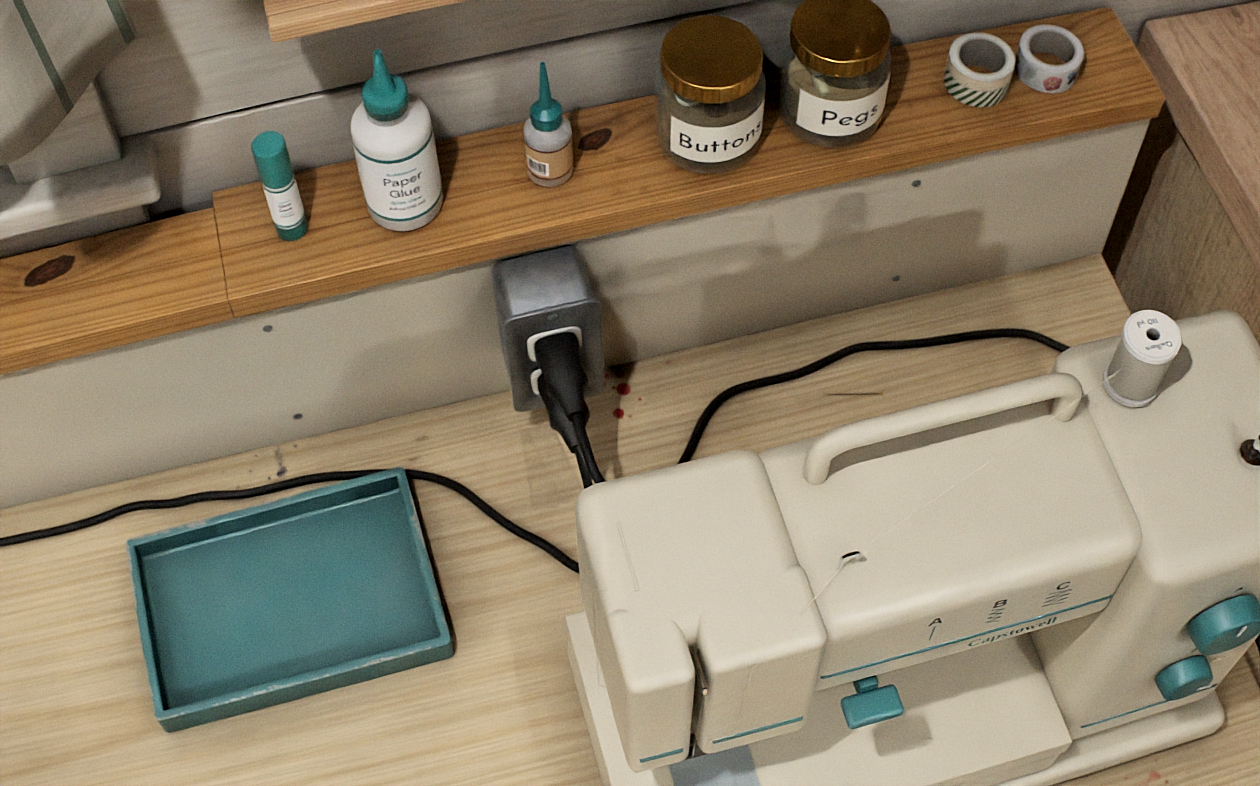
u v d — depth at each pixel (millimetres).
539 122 941
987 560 751
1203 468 773
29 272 964
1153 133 1148
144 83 903
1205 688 925
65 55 752
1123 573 776
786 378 1117
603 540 758
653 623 734
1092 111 1010
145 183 923
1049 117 1007
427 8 835
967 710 914
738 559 750
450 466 1094
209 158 970
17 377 966
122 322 943
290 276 957
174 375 1008
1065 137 1037
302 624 1029
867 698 808
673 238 1023
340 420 1100
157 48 884
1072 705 897
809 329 1143
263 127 961
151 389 1013
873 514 765
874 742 906
